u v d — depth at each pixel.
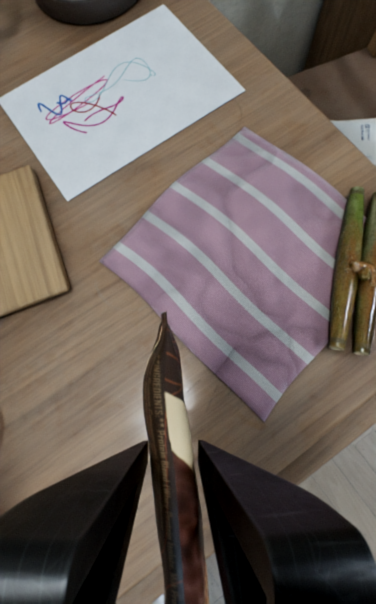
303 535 0.063
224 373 0.307
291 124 0.371
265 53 0.923
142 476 0.123
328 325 0.314
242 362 0.309
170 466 0.105
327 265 0.328
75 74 0.398
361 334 0.295
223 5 0.728
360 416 0.317
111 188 0.359
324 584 0.058
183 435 0.107
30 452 0.298
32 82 0.397
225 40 0.403
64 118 0.383
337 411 0.297
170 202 0.351
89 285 0.334
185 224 0.345
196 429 0.297
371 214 0.323
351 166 0.355
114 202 0.355
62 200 0.358
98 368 0.314
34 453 0.297
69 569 0.057
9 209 0.342
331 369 0.306
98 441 0.298
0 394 0.311
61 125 0.381
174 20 0.412
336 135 0.365
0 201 0.345
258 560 0.065
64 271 0.331
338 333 0.295
